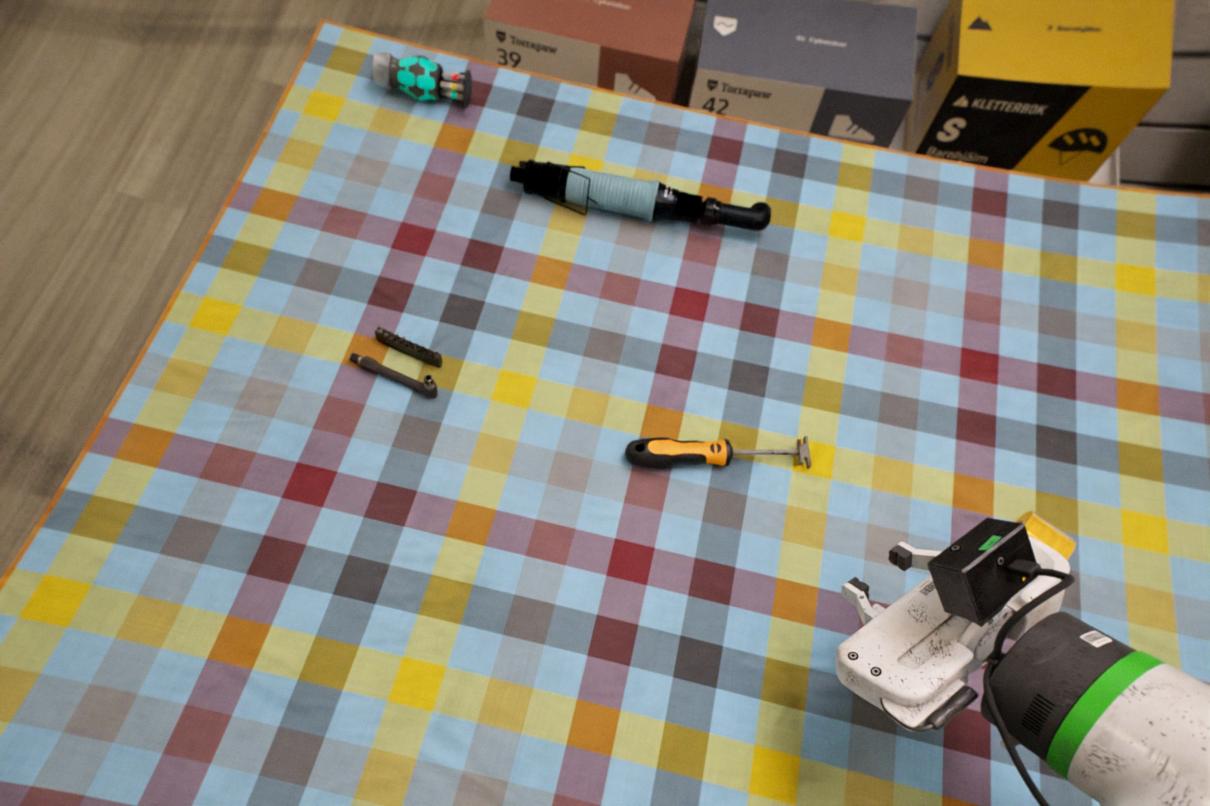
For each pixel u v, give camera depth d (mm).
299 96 1100
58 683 770
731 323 994
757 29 1309
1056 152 1295
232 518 847
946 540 888
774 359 975
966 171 1120
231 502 854
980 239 1072
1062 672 571
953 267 1050
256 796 738
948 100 1244
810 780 774
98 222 1938
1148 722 534
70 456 1690
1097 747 548
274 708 770
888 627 659
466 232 1026
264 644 795
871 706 807
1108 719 546
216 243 992
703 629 828
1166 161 1547
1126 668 558
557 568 846
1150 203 1108
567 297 995
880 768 783
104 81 2113
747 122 1137
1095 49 1234
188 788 738
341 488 869
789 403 950
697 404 942
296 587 820
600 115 1125
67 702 763
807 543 877
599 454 906
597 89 1145
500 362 949
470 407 921
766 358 975
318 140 1071
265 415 899
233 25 2232
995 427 953
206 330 940
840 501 900
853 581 710
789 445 927
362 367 924
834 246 1054
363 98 1107
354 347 944
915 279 1039
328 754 756
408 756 759
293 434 892
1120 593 875
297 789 743
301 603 814
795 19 1323
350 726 768
